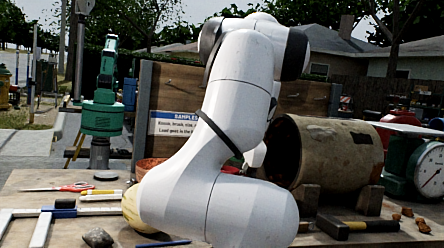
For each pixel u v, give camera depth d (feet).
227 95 1.915
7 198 3.601
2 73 22.383
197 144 1.884
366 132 4.427
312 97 5.719
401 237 3.819
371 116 39.920
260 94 1.952
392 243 3.680
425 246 3.839
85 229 3.125
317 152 4.057
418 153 5.021
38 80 32.376
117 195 3.815
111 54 11.006
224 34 2.121
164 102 4.929
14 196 3.666
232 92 1.914
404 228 4.087
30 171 4.462
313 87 5.695
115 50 11.408
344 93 46.632
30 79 19.681
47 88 34.841
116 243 2.945
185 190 1.817
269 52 2.045
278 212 1.738
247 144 1.938
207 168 1.873
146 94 4.732
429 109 34.070
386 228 3.893
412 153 5.090
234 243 1.755
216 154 1.905
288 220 1.745
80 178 4.404
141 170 3.851
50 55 26.194
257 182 1.852
